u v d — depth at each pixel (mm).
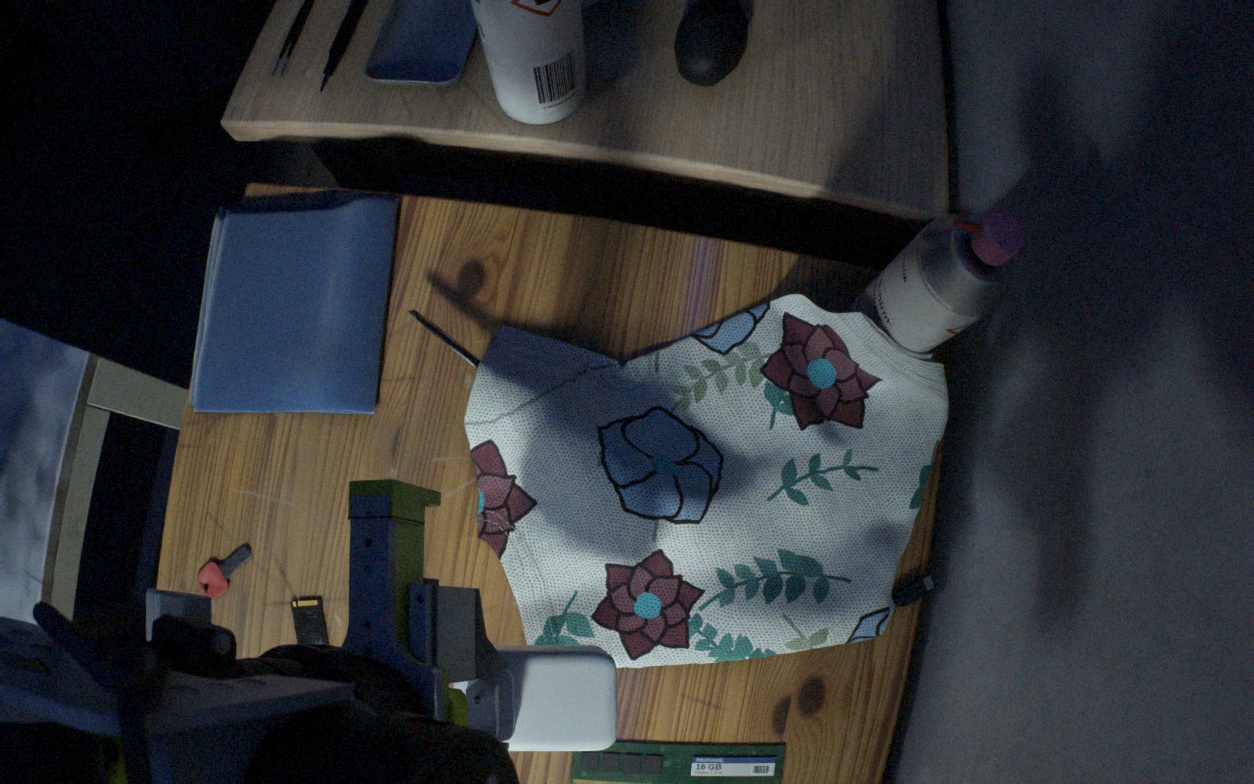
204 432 459
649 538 423
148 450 1208
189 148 1314
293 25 517
